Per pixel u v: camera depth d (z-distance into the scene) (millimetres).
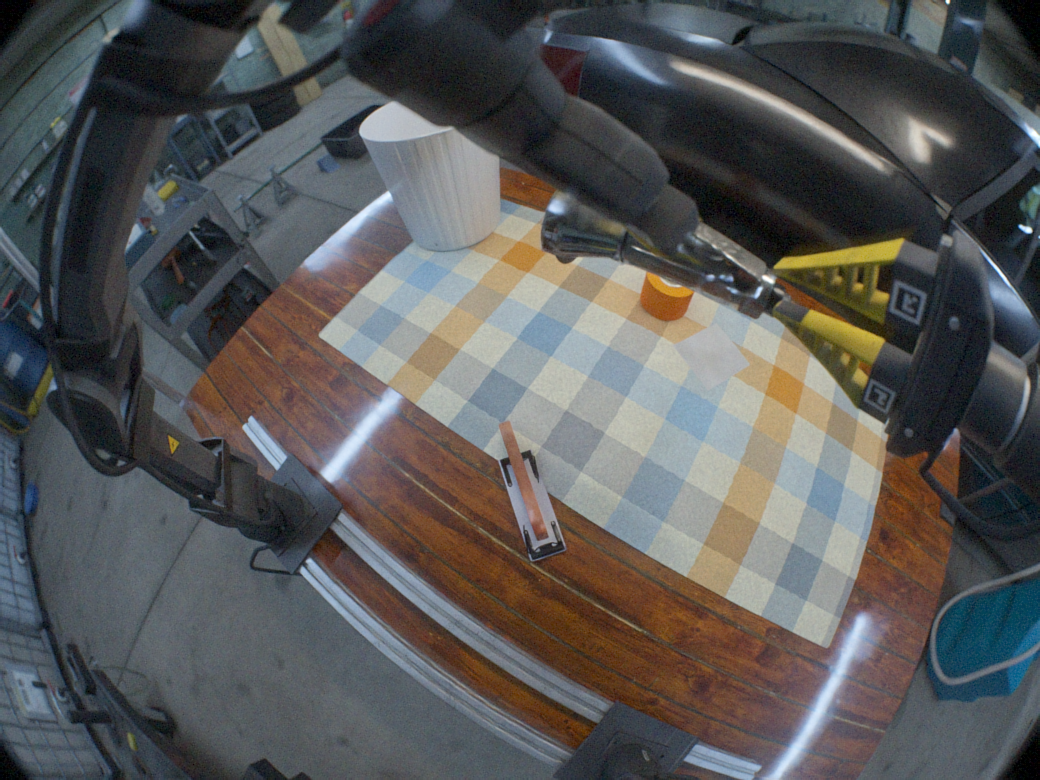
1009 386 66
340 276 762
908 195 429
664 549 472
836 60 408
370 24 82
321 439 591
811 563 428
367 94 3281
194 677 933
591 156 142
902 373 136
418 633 449
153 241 833
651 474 521
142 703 803
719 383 572
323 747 851
